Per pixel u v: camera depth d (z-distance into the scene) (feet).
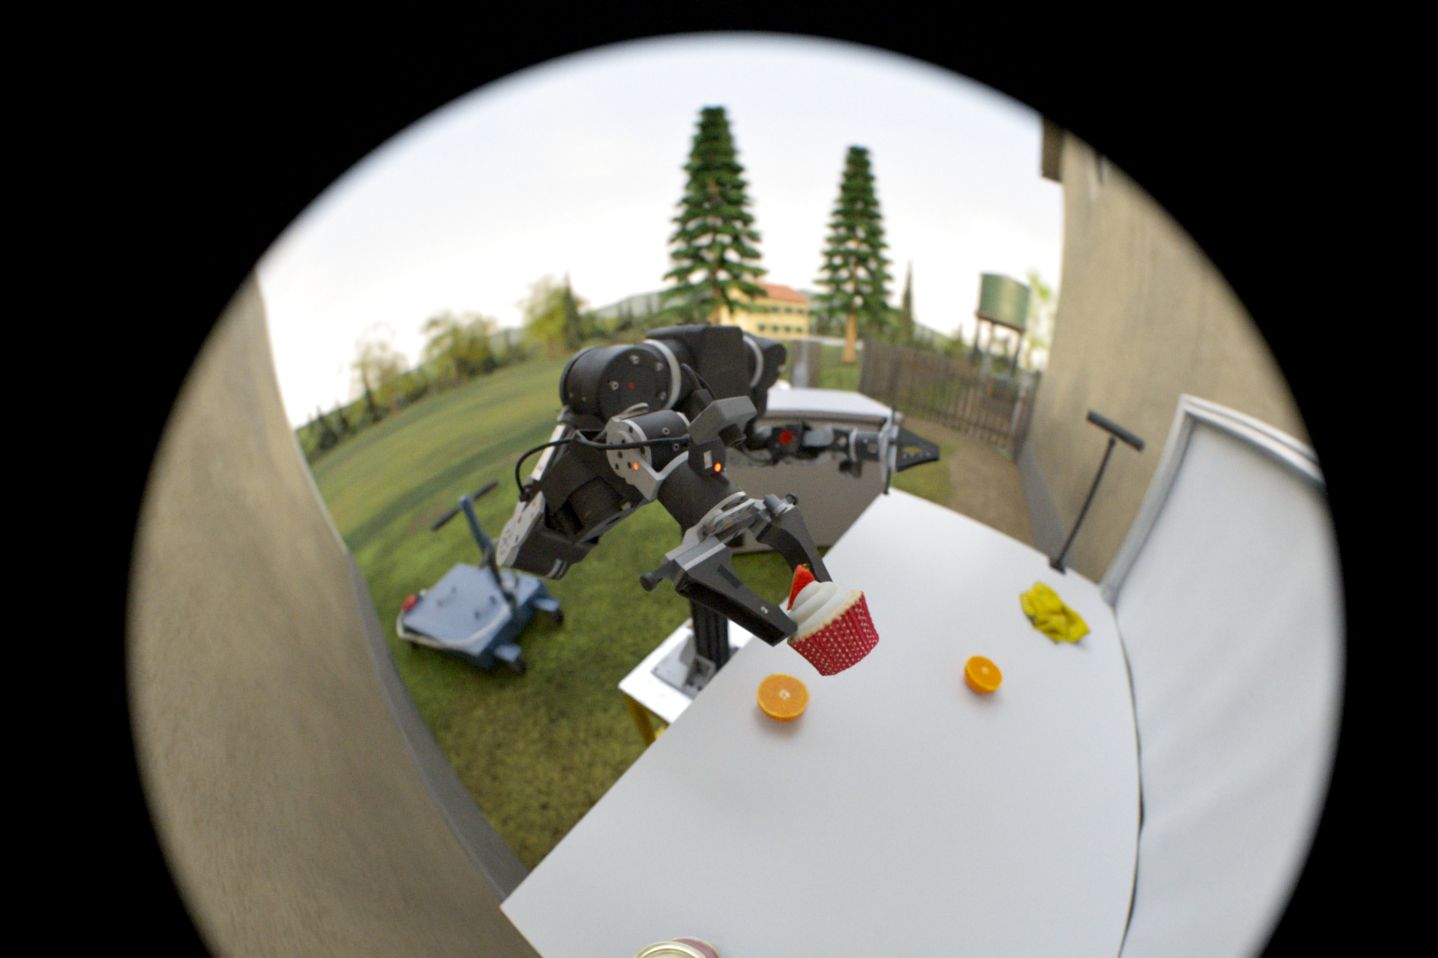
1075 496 5.431
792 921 1.062
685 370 0.687
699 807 1.370
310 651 1.712
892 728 1.592
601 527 1.099
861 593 0.853
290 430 3.161
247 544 0.989
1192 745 0.840
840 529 6.758
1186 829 0.652
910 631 2.009
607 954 0.957
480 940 1.313
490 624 4.953
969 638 1.970
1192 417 0.864
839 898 1.110
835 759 1.502
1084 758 1.364
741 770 1.479
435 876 1.507
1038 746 1.455
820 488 6.058
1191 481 1.064
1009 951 0.840
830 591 0.841
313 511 3.873
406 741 2.909
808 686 1.763
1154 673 1.407
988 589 2.299
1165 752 1.051
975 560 2.546
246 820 0.341
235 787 0.355
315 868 0.585
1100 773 1.286
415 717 3.990
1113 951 0.641
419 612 5.223
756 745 1.557
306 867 0.536
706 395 0.712
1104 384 3.778
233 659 0.607
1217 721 0.687
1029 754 1.433
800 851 1.244
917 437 1.708
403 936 0.792
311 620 2.016
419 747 3.187
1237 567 0.640
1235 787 0.425
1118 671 1.744
